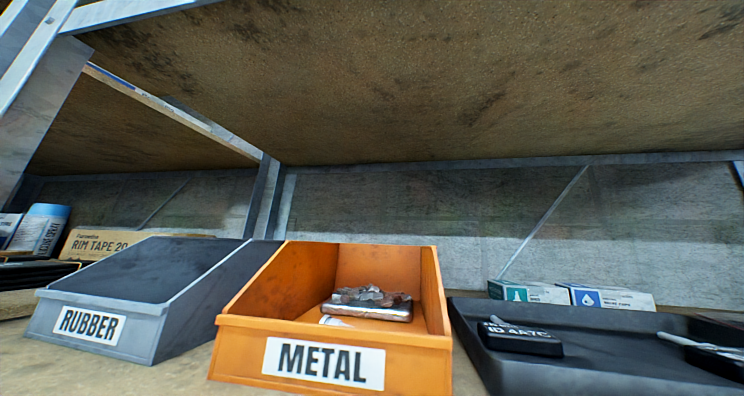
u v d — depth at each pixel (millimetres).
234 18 207
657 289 385
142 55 254
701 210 406
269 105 338
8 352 147
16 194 778
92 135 466
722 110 308
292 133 423
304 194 586
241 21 210
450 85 281
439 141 431
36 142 212
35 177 816
